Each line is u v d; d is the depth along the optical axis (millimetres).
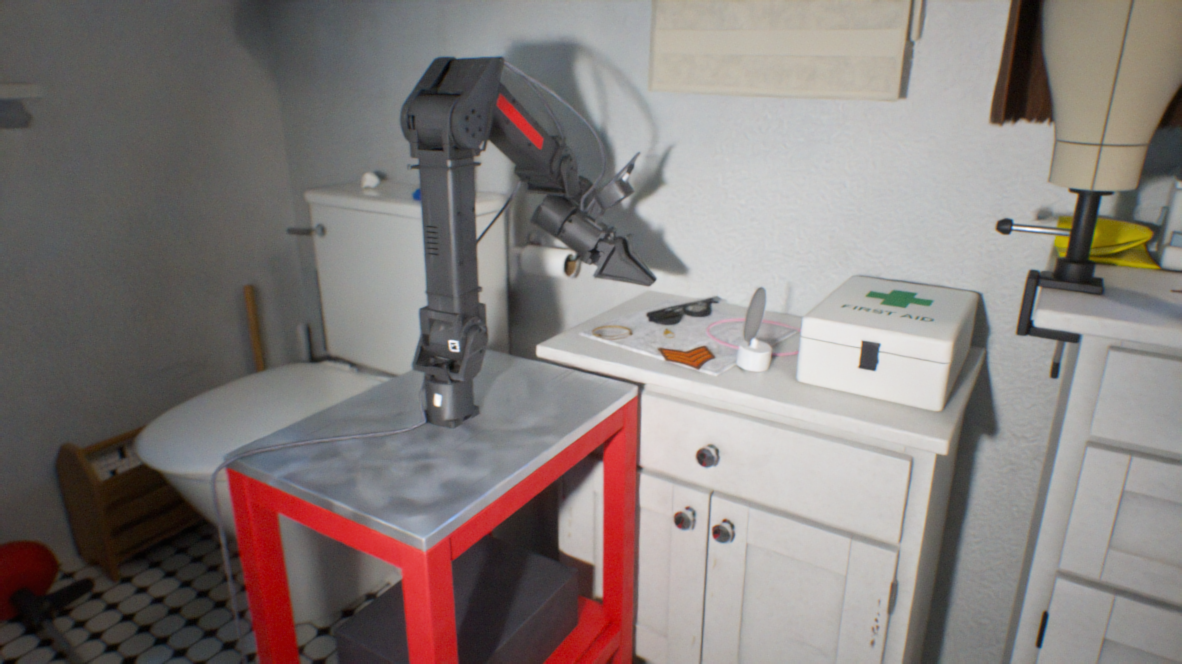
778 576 1086
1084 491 838
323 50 1782
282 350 2049
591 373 1182
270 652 955
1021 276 1130
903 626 1015
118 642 1431
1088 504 839
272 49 1872
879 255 1231
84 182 1566
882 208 1209
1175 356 772
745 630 1144
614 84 1402
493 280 1575
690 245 1408
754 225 1331
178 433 1310
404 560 754
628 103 1397
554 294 1610
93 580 1564
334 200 1571
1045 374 1148
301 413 1382
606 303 1545
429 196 893
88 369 1636
